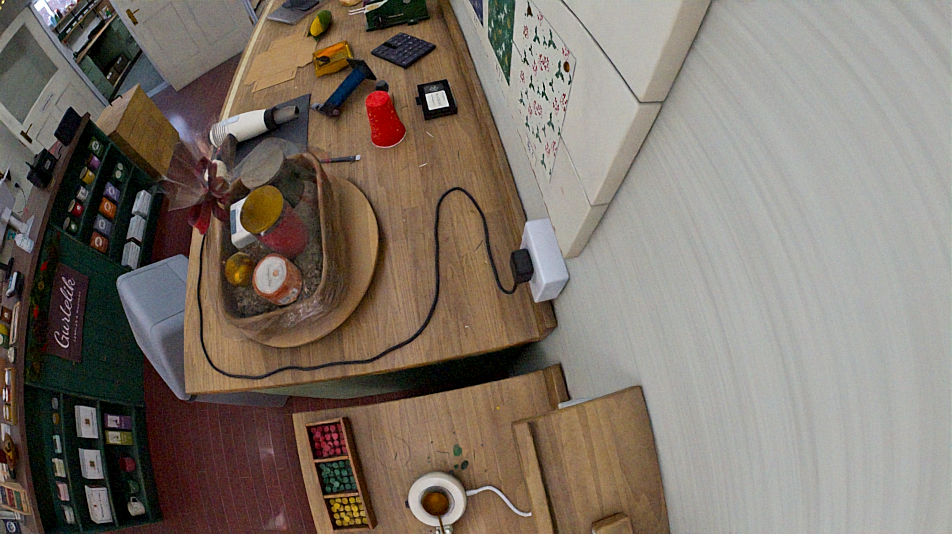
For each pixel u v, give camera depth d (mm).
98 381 1000
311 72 851
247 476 1224
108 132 1288
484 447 557
